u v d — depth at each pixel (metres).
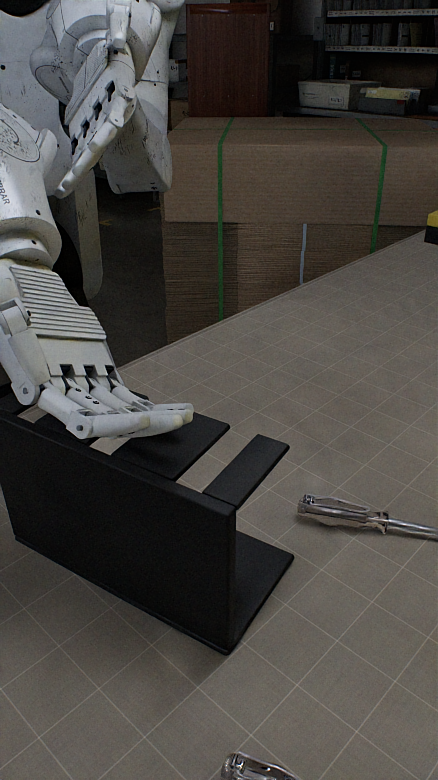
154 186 0.918
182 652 0.380
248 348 0.744
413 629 0.391
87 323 0.387
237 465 0.346
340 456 0.554
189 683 0.361
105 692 0.356
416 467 0.538
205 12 2.756
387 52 3.000
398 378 0.676
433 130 1.920
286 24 3.407
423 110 2.836
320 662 0.372
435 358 0.716
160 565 0.367
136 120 0.755
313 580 0.429
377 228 1.763
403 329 0.786
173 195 1.766
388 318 0.816
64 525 0.410
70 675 0.366
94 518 0.383
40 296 0.366
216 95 2.952
